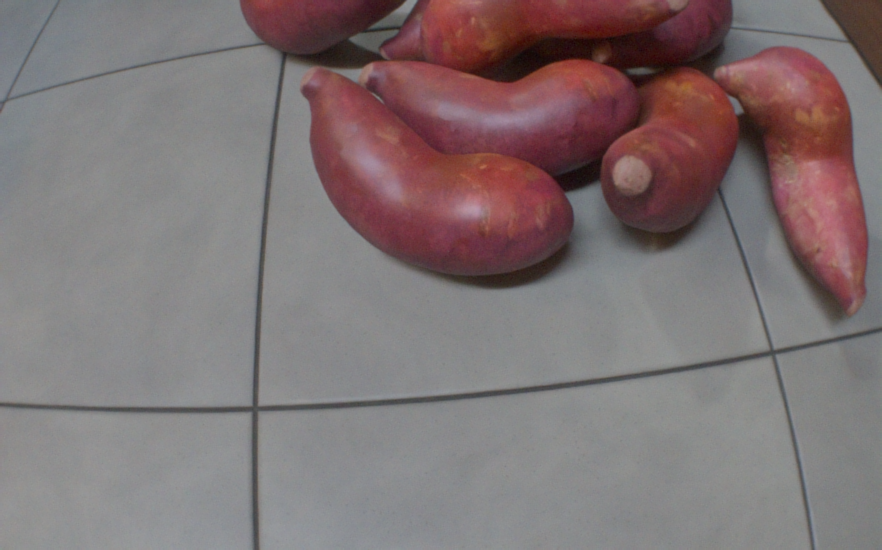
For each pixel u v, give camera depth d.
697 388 0.308
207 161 0.398
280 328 0.333
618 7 0.294
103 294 0.346
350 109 0.314
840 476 0.272
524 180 0.295
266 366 0.322
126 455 0.293
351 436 0.301
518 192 0.290
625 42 0.347
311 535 0.274
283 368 0.321
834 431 0.287
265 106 0.422
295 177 0.388
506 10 0.331
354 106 0.315
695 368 0.316
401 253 0.315
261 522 0.277
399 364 0.321
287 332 0.332
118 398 0.311
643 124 0.352
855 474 0.272
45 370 0.318
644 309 0.334
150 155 0.403
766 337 0.322
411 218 0.299
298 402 0.311
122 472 0.288
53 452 0.291
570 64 0.331
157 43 0.472
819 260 0.304
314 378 0.318
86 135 0.419
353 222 0.323
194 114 0.422
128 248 0.363
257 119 0.416
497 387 0.314
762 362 0.313
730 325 0.326
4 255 0.363
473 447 0.297
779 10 0.491
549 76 0.326
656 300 0.336
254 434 0.304
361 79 0.363
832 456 0.279
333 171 0.316
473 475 0.290
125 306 0.341
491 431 0.301
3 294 0.346
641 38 0.343
